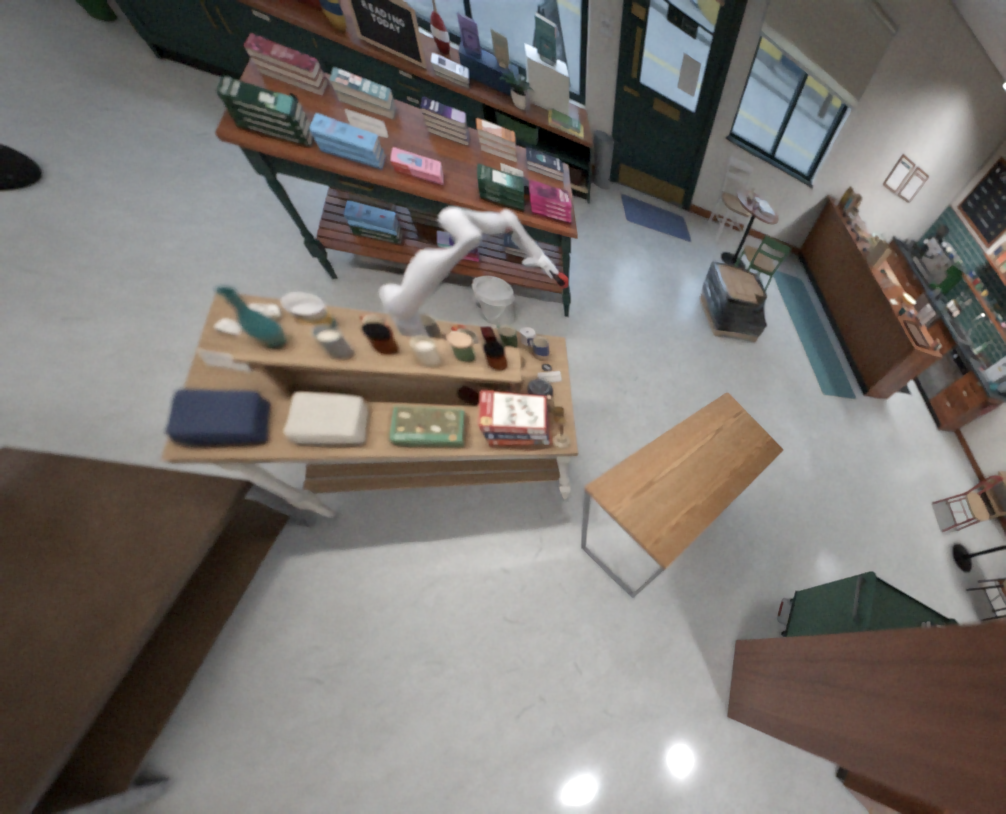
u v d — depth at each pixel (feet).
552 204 6.698
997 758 2.595
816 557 9.948
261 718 4.168
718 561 8.396
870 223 17.031
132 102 6.040
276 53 5.036
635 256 11.424
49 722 2.783
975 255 16.288
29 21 5.715
